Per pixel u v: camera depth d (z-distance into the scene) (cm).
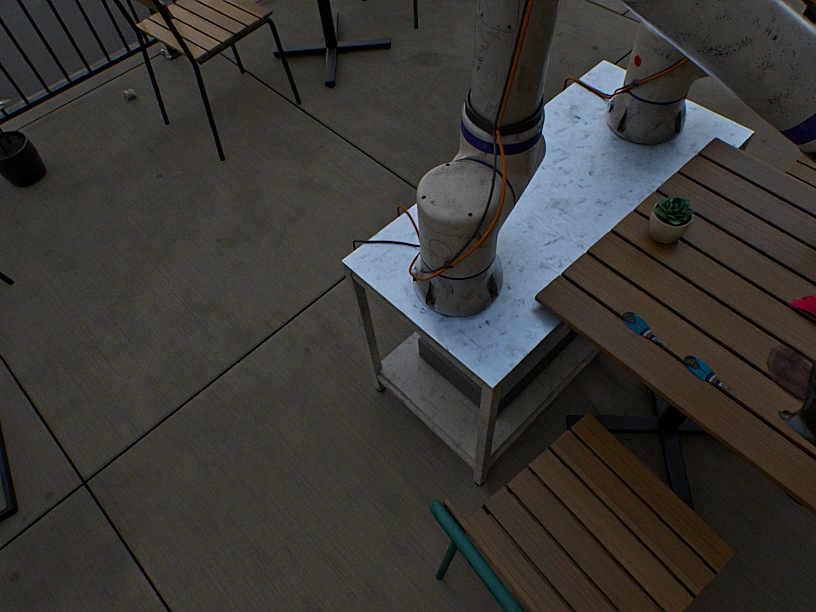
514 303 125.9
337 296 214.2
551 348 169.2
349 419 187.6
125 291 221.1
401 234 138.3
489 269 119.0
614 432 177.8
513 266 131.3
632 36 290.1
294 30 310.2
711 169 138.7
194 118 274.9
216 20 236.5
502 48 92.2
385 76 284.0
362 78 284.2
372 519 170.2
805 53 61.9
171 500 176.6
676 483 166.8
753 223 129.1
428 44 296.4
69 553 169.9
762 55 62.6
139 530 172.3
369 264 133.9
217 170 254.5
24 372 204.2
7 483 179.1
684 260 124.7
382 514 170.8
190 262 227.0
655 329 116.0
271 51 300.9
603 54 283.6
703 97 262.2
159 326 211.5
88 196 250.3
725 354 112.1
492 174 108.2
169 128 271.9
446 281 118.0
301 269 222.0
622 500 125.0
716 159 140.4
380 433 184.4
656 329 116.0
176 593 162.3
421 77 282.0
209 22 236.1
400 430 184.6
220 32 231.6
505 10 87.0
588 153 149.4
